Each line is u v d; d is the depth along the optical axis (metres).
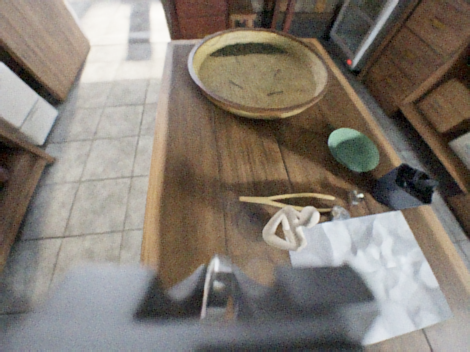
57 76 1.351
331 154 0.373
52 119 1.252
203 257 0.268
